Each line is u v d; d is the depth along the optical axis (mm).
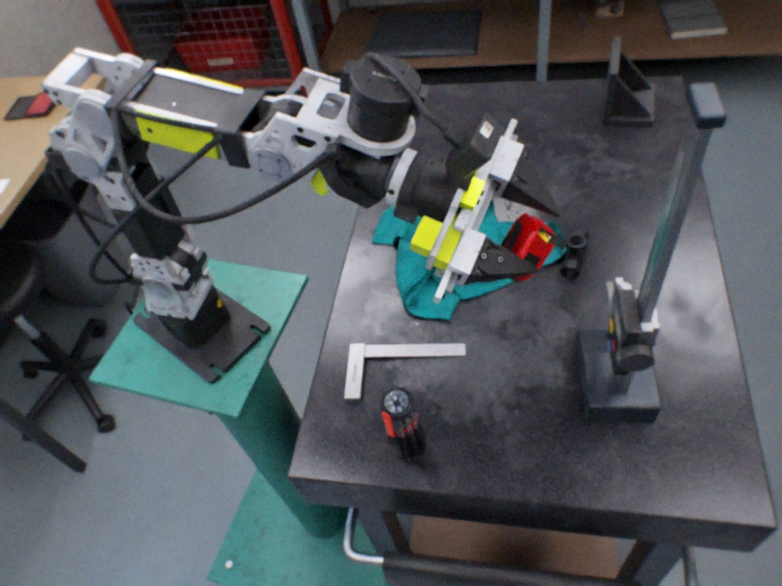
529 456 796
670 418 799
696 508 727
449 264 579
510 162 598
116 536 1756
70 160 674
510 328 921
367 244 1071
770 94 2508
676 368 841
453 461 807
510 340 908
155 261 805
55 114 1785
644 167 1088
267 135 567
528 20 2751
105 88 676
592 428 807
